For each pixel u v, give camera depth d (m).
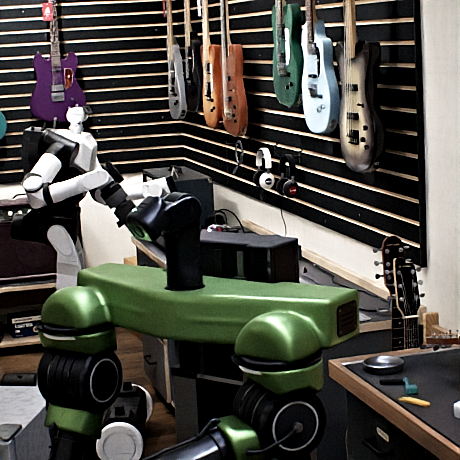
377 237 4.172
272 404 1.709
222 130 6.201
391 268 3.442
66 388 1.985
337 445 3.839
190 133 6.870
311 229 4.938
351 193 4.386
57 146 4.499
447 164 3.600
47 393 2.020
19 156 6.825
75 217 4.765
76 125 4.740
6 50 6.710
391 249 3.447
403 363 2.865
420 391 2.632
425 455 2.498
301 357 1.714
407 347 3.390
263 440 1.711
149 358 5.671
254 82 5.493
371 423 2.803
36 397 2.954
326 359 3.780
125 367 6.238
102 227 7.052
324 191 4.720
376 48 3.773
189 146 6.926
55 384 2.001
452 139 3.549
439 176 3.665
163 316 1.882
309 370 1.713
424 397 2.587
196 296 1.855
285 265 1.970
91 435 1.997
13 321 6.647
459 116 3.487
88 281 2.061
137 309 1.930
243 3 5.550
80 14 6.803
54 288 7.022
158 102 7.018
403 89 3.828
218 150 6.267
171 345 5.294
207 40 5.796
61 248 4.764
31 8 6.715
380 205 4.117
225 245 2.103
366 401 2.713
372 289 4.237
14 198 6.724
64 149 4.509
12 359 6.491
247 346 1.745
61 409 2.017
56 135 4.533
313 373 1.721
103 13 6.841
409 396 2.601
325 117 4.232
